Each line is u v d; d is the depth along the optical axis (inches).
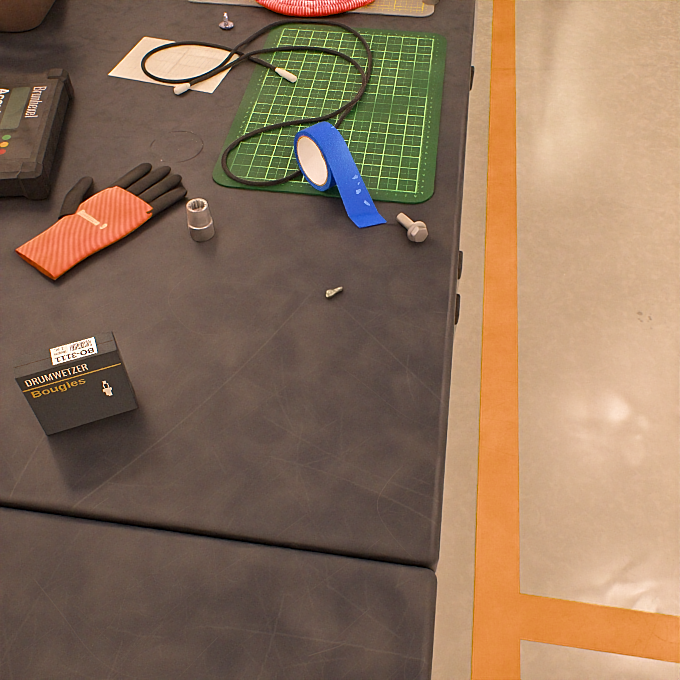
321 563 25.46
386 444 28.56
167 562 25.49
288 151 40.57
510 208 98.02
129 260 35.17
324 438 28.73
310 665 23.30
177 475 27.68
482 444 74.39
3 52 47.64
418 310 33.08
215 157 40.40
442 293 33.76
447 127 42.23
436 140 41.23
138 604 24.55
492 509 69.76
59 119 41.34
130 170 39.66
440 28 49.66
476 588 64.85
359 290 33.89
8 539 26.03
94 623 24.14
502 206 98.29
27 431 28.94
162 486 27.38
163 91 44.67
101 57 47.24
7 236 36.27
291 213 37.38
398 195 38.12
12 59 47.08
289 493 27.20
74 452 28.33
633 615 63.33
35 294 33.73
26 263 35.04
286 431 28.94
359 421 29.24
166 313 32.97
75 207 36.95
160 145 41.12
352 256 35.34
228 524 26.42
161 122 42.56
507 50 124.50
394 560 25.84
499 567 66.09
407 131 41.78
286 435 28.82
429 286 34.05
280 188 38.49
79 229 35.70
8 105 40.72
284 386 30.36
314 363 31.13
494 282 89.14
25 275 34.52
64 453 28.30
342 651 23.57
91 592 24.81
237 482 27.49
